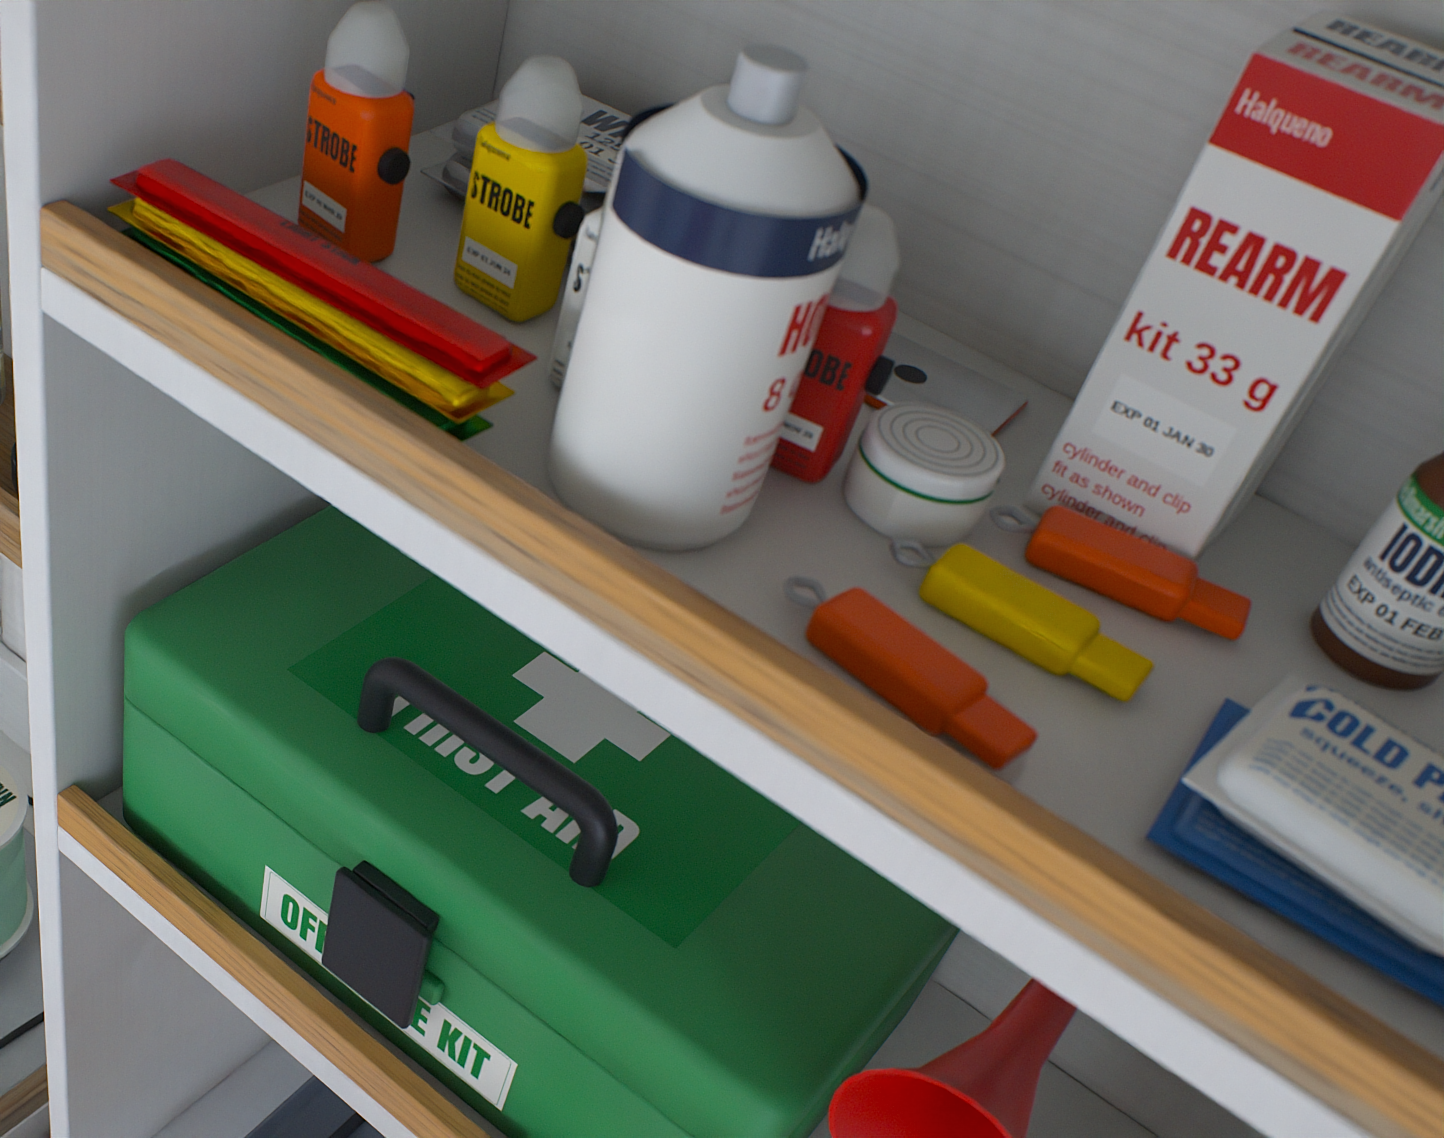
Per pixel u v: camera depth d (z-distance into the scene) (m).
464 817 0.606
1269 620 0.483
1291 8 0.461
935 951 0.624
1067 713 0.437
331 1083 0.675
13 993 1.101
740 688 0.410
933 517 0.474
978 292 0.570
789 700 0.400
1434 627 0.445
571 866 0.590
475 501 0.443
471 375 0.457
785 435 0.490
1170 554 0.475
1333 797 0.382
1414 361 0.484
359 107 0.516
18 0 0.473
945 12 0.530
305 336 0.500
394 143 0.528
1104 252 0.532
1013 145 0.536
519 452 0.491
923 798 0.386
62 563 0.633
